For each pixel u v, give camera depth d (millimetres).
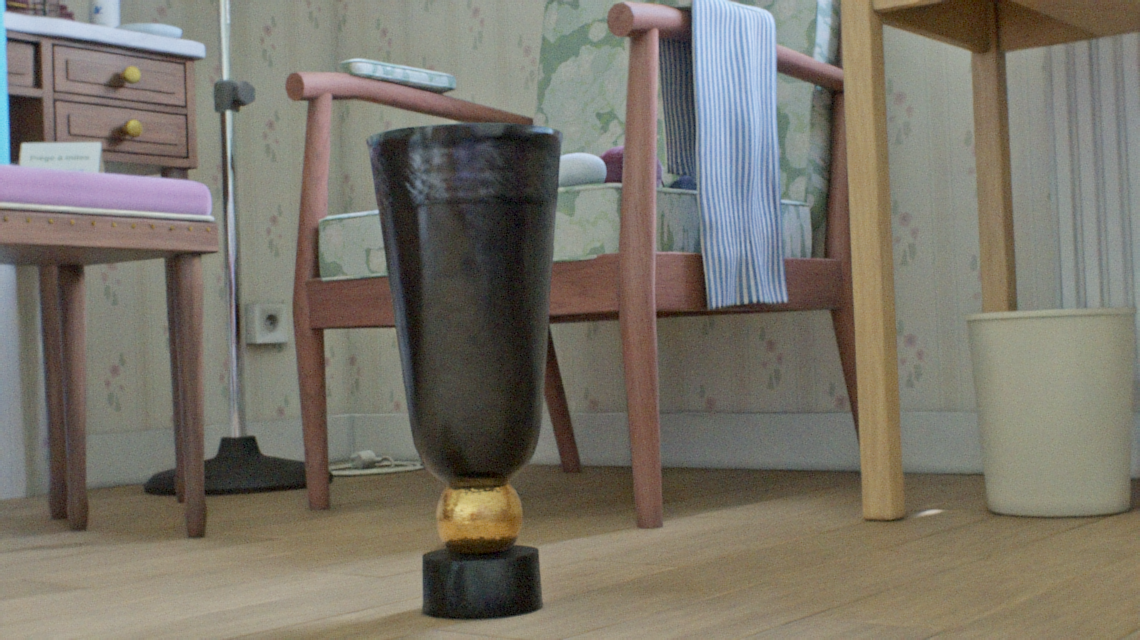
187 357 1948
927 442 2438
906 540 1668
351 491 2530
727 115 2006
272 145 3154
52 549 1890
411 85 2437
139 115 2381
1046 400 1809
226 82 2711
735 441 2665
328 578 1553
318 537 1907
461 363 1277
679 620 1242
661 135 2462
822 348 2570
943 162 2431
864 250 1859
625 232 1871
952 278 2423
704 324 2719
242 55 3103
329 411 3244
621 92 2532
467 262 1269
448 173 1263
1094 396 1805
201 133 3012
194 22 3011
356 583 1511
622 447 2820
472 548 1307
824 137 2322
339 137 3304
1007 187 2170
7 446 2650
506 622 1264
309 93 2255
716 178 1979
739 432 2660
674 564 1557
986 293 2171
